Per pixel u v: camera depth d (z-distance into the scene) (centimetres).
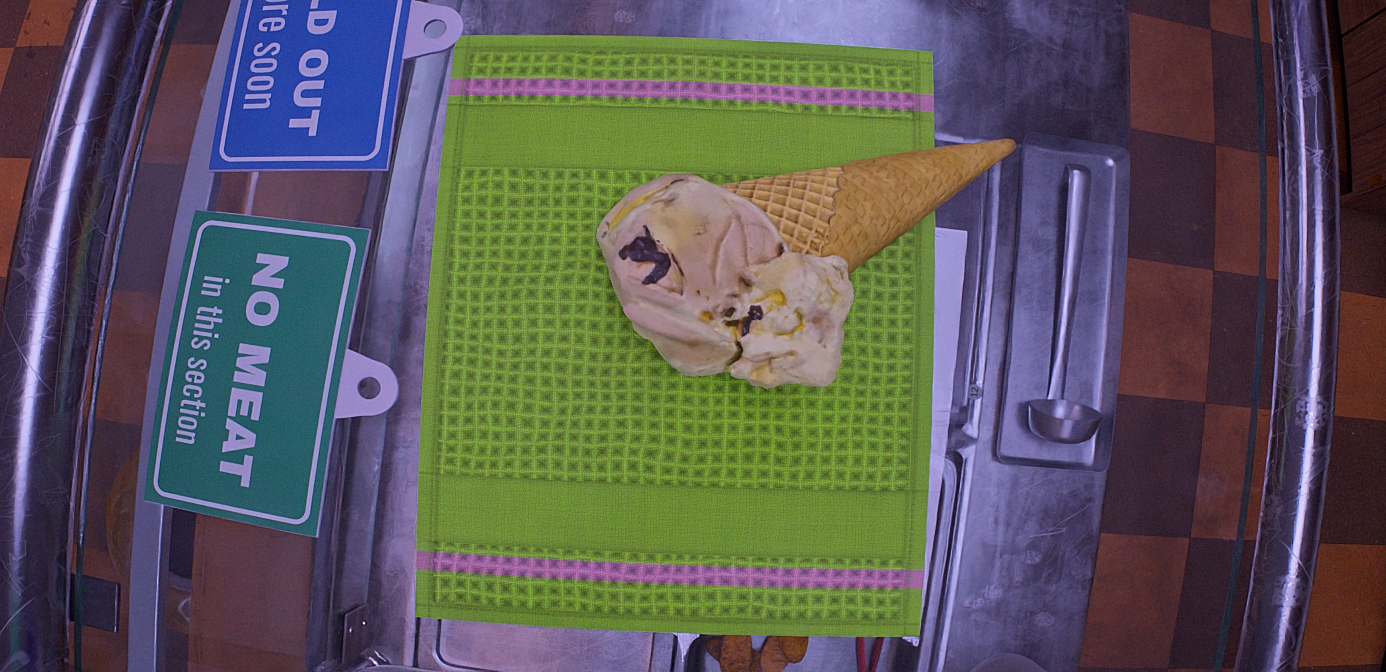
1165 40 206.3
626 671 105.2
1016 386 108.1
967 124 110.9
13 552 40.2
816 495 43.6
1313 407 42.2
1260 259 201.9
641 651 105.4
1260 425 198.5
